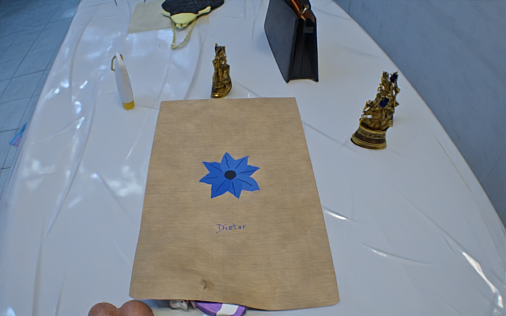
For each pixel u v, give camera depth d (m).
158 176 0.509
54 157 0.526
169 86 0.665
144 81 0.678
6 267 0.370
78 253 0.417
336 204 0.484
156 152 0.541
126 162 0.530
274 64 0.723
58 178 0.500
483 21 0.802
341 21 0.871
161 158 0.533
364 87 0.677
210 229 0.452
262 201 0.484
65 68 0.707
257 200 0.485
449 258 0.416
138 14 0.910
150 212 0.467
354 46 0.791
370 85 0.683
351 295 0.390
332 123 0.599
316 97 0.648
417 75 1.236
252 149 0.551
